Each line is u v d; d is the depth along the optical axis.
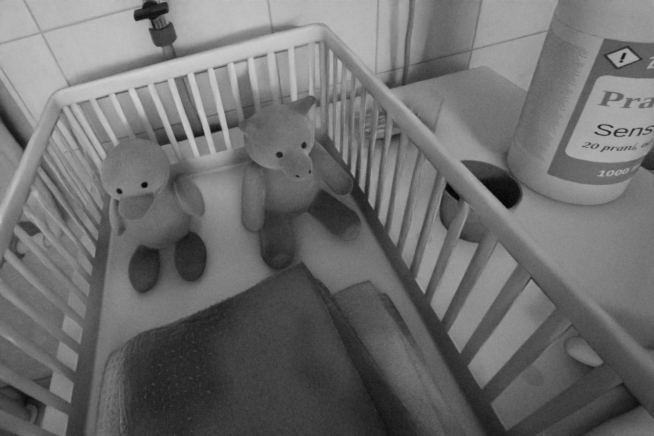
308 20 0.512
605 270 0.299
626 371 0.139
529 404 0.248
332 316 0.280
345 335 0.268
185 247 0.386
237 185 0.457
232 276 0.365
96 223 0.415
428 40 0.549
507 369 0.208
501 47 0.569
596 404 0.240
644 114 0.278
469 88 0.503
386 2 0.509
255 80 0.425
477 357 0.274
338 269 0.346
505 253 0.326
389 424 0.225
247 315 0.293
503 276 0.312
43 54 0.501
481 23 0.542
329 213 0.363
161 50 0.515
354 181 0.392
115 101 0.423
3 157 0.603
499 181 0.337
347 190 0.360
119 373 0.287
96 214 0.477
